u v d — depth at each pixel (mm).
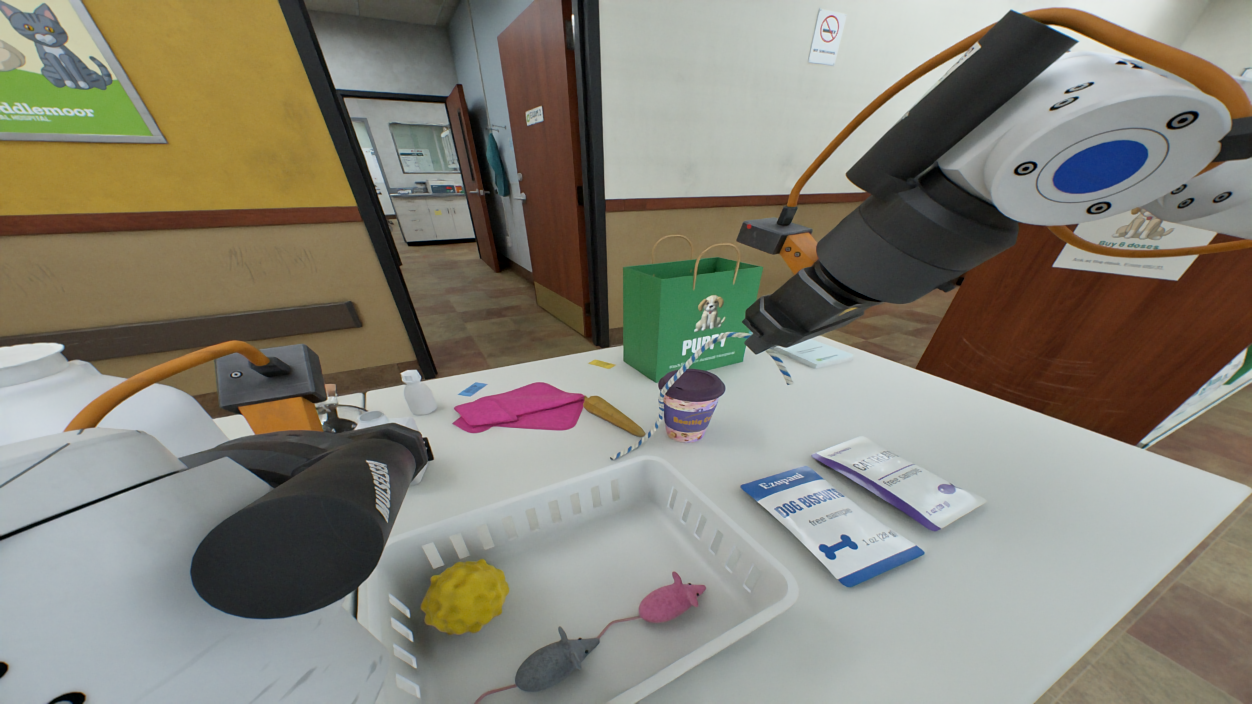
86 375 282
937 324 2831
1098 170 170
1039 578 371
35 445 89
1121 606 347
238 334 1621
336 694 105
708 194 2194
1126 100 151
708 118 1961
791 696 287
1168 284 1195
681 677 299
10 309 1334
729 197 2245
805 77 2054
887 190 239
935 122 207
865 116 258
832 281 298
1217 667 852
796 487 460
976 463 519
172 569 93
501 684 294
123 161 1259
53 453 89
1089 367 1394
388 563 328
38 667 76
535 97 2105
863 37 2066
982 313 1613
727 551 355
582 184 2065
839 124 2299
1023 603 349
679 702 285
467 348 2473
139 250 1385
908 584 366
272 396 222
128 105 1199
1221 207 193
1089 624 333
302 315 1678
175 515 100
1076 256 1340
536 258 2934
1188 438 1593
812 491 452
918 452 541
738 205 2300
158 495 100
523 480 494
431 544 408
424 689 284
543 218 2562
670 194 2100
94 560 85
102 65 1141
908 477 471
